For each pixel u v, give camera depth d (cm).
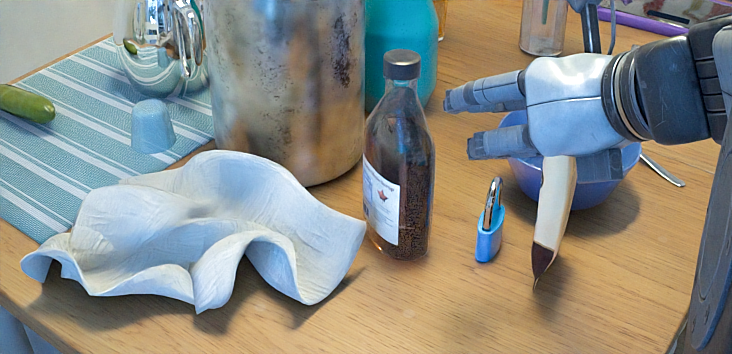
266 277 73.6
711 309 17.6
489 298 74.0
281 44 78.2
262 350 68.6
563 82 53.3
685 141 48.1
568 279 76.1
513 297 74.1
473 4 131.2
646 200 86.6
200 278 71.0
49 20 163.6
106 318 71.3
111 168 90.7
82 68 111.6
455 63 113.2
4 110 99.2
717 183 20.9
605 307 72.8
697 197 87.0
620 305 72.9
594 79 52.8
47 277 75.6
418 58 70.6
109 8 176.2
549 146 55.1
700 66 45.5
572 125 53.5
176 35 98.2
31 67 163.8
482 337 69.9
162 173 81.8
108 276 73.7
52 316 71.2
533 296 74.2
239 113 83.5
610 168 54.6
